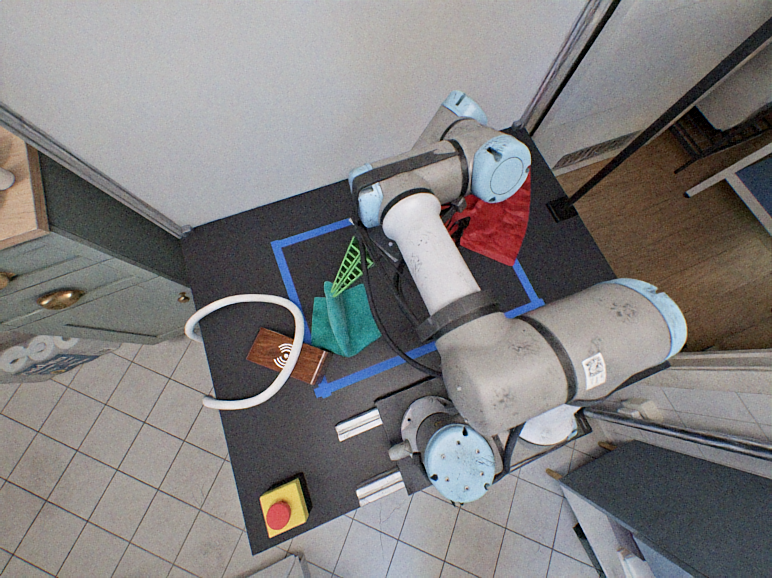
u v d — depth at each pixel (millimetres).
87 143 432
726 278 1450
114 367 1282
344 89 504
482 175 271
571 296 228
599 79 949
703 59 1061
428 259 239
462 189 292
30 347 1097
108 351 1273
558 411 285
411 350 623
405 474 530
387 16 423
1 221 502
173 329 1179
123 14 323
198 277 655
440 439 358
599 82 963
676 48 946
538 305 654
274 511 474
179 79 400
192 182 566
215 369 605
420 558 1125
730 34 982
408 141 686
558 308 214
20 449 1193
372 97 539
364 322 629
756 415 698
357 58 463
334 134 586
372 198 267
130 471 1181
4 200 512
